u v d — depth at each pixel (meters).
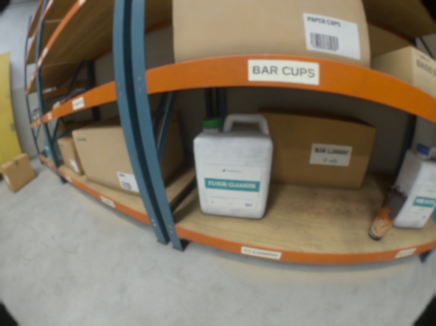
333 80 0.169
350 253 0.264
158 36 0.703
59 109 0.470
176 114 0.664
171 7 0.495
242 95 0.706
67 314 0.171
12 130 0.913
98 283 0.318
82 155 0.581
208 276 0.393
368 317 0.139
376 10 0.211
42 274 0.247
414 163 0.218
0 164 0.749
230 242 0.371
